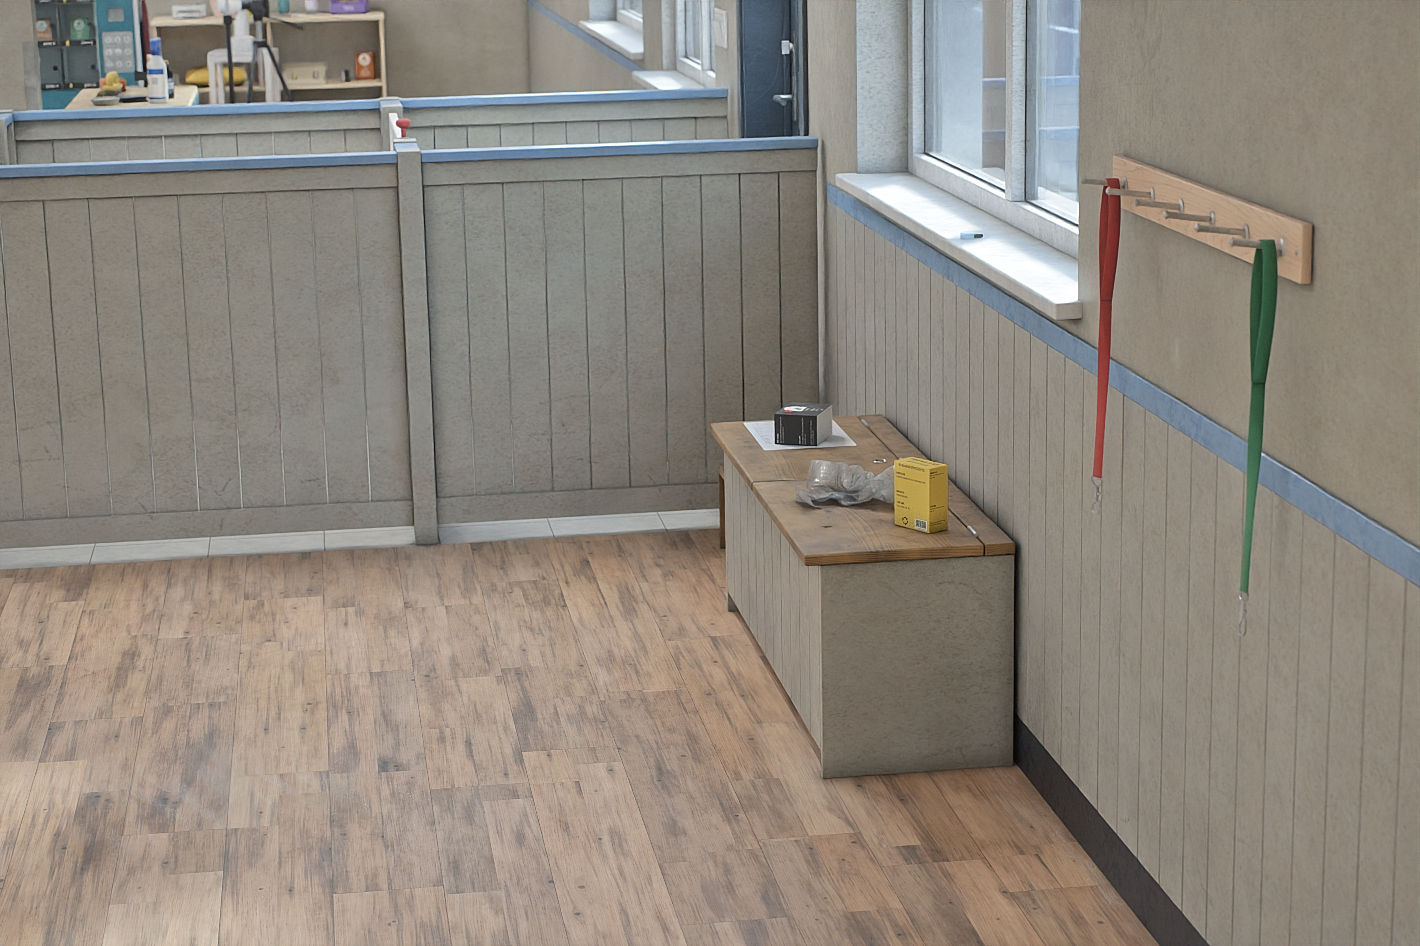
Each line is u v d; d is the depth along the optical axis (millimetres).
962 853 4759
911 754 5168
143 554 6922
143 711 5648
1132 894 4495
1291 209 3601
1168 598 4207
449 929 4471
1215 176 3898
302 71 15726
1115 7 4337
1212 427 3950
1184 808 4189
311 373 6832
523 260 6848
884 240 6181
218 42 15618
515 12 15846
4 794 5164
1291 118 3583
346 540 7020
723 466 6799
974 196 5847
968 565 5098
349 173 6724
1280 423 3686
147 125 8090
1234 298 3845
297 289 6778
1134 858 4474
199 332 6766
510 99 8221
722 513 6834
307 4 15424
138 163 6630
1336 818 3541
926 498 5160
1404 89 3208
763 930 4440
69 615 6377
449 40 15826
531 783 5162
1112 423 4457
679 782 5150
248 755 5357
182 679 5862
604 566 6712
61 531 6820
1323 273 3498
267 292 6769
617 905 4558
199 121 8110
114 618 6344
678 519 7166
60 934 4485
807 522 5276
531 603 6396
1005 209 5589
